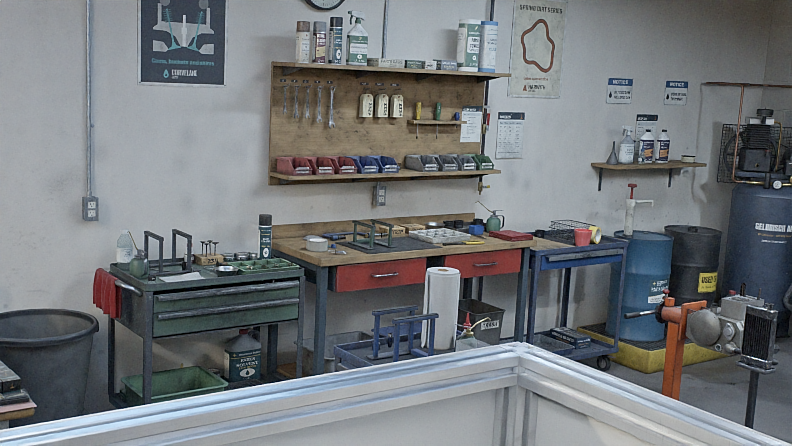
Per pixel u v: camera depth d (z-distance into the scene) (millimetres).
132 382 4419
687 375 5914
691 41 6608
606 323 6260
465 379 1158
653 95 6469
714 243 6346
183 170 4563
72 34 4162
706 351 6205
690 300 6378
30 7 4045
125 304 4239
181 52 4459
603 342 5985
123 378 4388
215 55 4561
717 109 6901
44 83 4126
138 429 909
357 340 5162
